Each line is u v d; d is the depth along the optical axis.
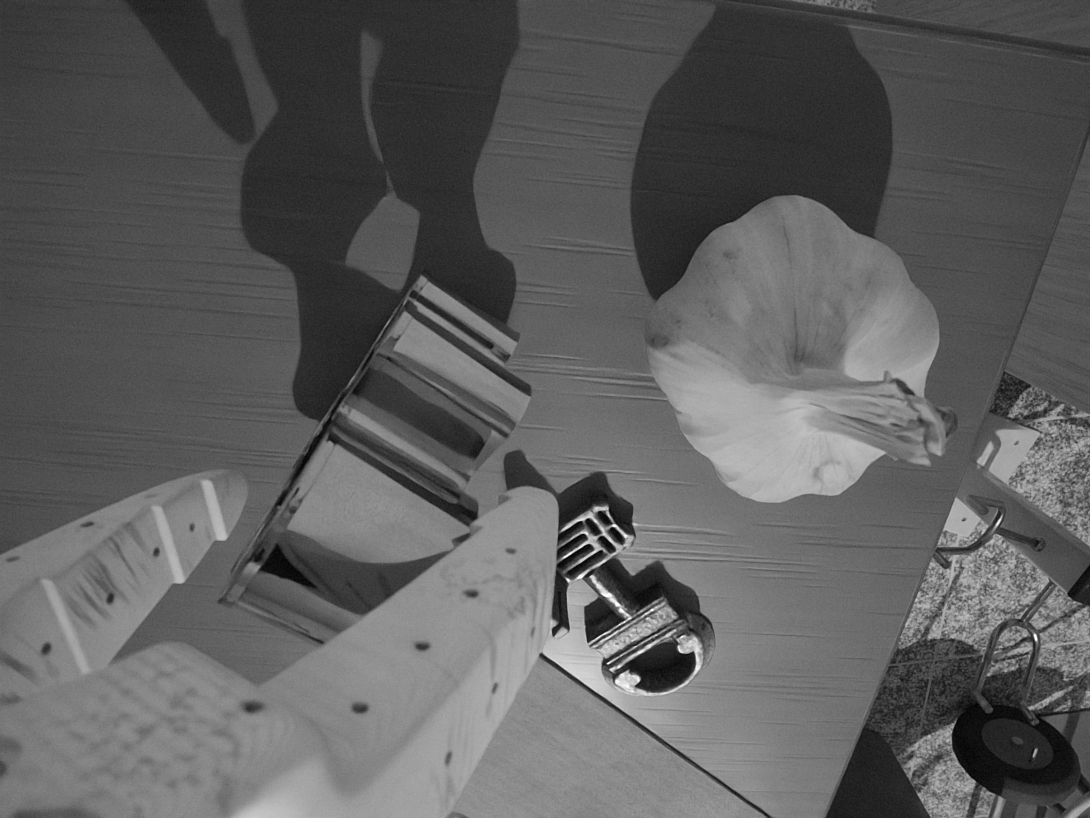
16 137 0.137
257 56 0.133
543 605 0.085
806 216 0.120
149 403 0.162
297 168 0.142
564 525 0.173
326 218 0.146
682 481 0.175
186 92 0.135
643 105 0.139
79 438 0.165
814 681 0.206
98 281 0.150
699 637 0.186
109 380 0.159
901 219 0.150
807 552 0.186
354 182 0.143
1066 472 1.044
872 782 1.135
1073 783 1.076
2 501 0.171
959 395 0.168
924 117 0.141
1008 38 0.137
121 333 0.155
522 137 0.141
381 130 0.139
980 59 0.137
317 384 0.161
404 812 0.060
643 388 0.165
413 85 0.136
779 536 0.184
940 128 0.142
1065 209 0.530
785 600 0.193
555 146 0.142
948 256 0.154
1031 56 0.137
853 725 0.214
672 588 0.189
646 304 0.156
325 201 0.145
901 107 0.140
